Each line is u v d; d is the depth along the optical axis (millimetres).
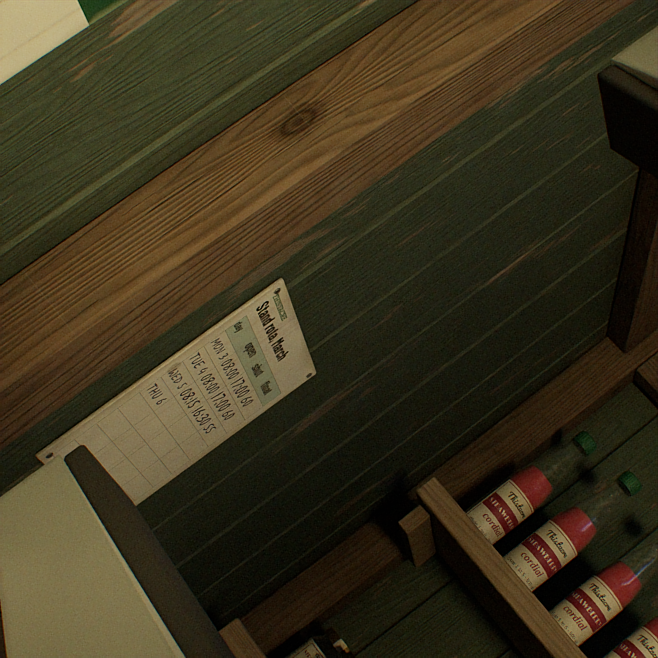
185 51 715
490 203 1160
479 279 1292
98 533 79
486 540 1445
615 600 1491
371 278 1117
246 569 1532
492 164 1098
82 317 743
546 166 1179
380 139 796
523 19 801
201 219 763
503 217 1208
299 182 772
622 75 95
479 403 1631
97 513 83
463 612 1700
